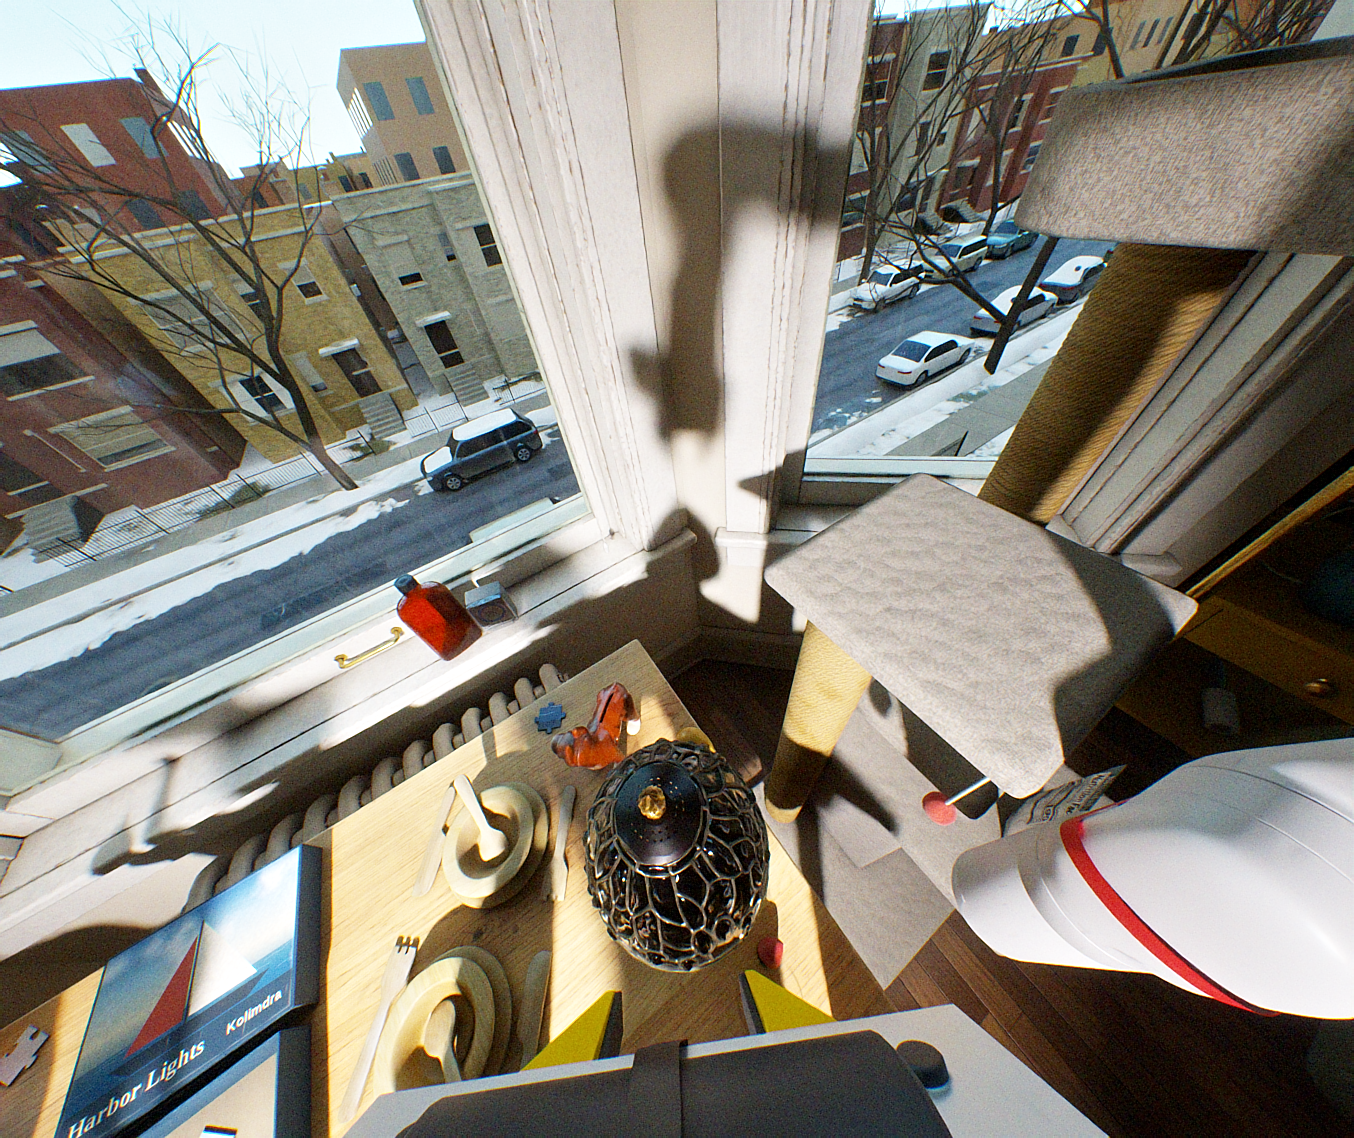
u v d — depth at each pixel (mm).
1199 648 1119
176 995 431
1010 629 346
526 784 565
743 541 961
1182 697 1042
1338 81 185
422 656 846
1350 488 456
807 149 504
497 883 463
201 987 433
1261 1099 738
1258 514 709
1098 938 276
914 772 784
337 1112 386
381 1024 418
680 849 229
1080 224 270
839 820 946
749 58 449
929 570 400
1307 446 620
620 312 618
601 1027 95
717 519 991
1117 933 261
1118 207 254
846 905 955
